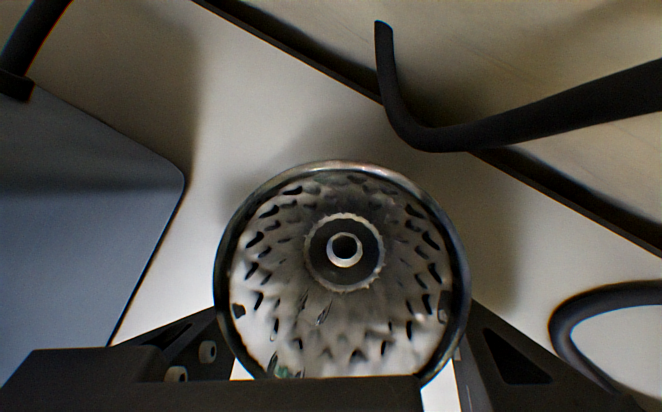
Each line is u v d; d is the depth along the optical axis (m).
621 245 0.162
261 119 0.172
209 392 0.068
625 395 0.082
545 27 0.104
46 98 0.153
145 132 0.177
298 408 0.063
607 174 0.182
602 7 0.087
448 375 0.174
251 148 0.173
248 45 0.169
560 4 0.093
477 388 0.093
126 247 0.146
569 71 0.118
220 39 0.170
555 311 0.167
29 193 0.089
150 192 0.142
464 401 0.108
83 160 0.108
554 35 0.105
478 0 0.109
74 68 0.178
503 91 0.156
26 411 0.069
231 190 0.176
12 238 0.090
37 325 0.118
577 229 0.163
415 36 0.151
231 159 0.175
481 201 0.166
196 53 0.172
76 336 0.146
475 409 0.097
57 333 0.132
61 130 0.120
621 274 0.163
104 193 0.116
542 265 0.166
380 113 0.167
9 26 0.179
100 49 0.176
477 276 0.169
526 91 0.145
